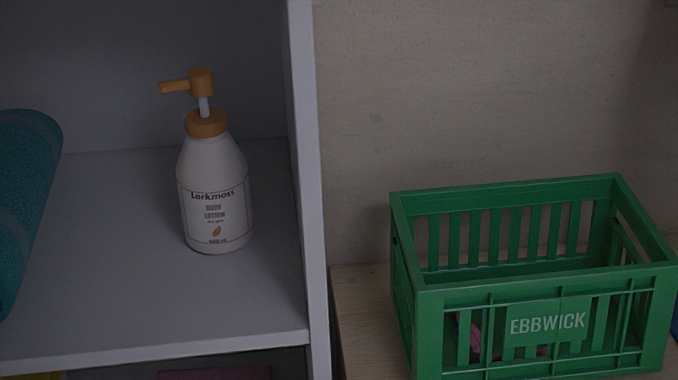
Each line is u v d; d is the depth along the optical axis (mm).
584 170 1272
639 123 1245
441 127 1199
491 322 1024
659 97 1228
